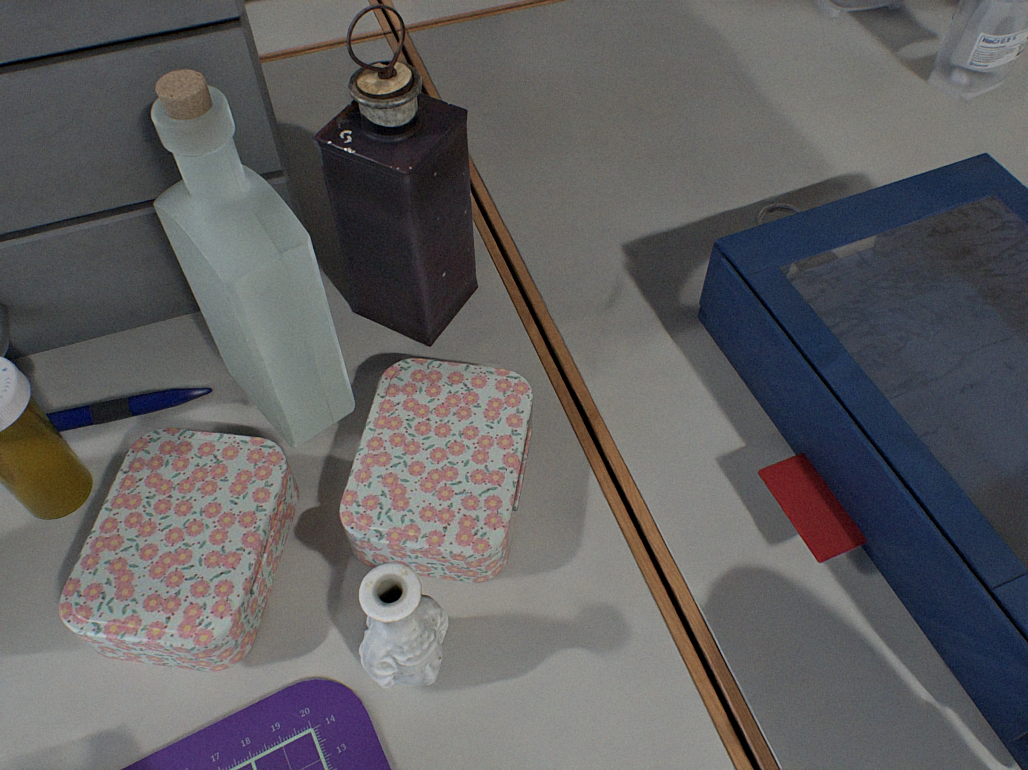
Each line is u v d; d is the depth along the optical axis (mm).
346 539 413
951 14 672
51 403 461
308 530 416
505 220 541
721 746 357
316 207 549
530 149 581
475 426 412
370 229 429
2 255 409
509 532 391
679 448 442
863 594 395
